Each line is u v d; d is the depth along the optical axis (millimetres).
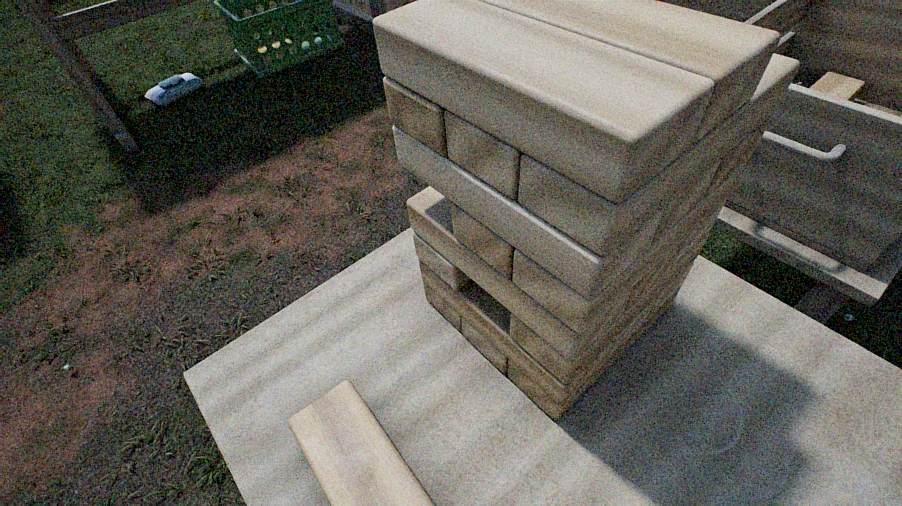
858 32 790
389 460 357
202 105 1699
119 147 1550
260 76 1806
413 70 270
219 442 416
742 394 408
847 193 563
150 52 2067
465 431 405
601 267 238
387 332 481
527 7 267
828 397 400
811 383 409
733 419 394
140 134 1596
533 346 351
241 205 1293
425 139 303
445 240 370
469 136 264
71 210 1339
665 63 216
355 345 473
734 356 432
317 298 518
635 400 412
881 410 389
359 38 1989
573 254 246
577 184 218
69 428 883
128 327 1035
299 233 1197
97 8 1641
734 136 266
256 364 467
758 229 665
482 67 224
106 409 904
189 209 1299
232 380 457
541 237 261
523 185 249
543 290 292
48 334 1031
